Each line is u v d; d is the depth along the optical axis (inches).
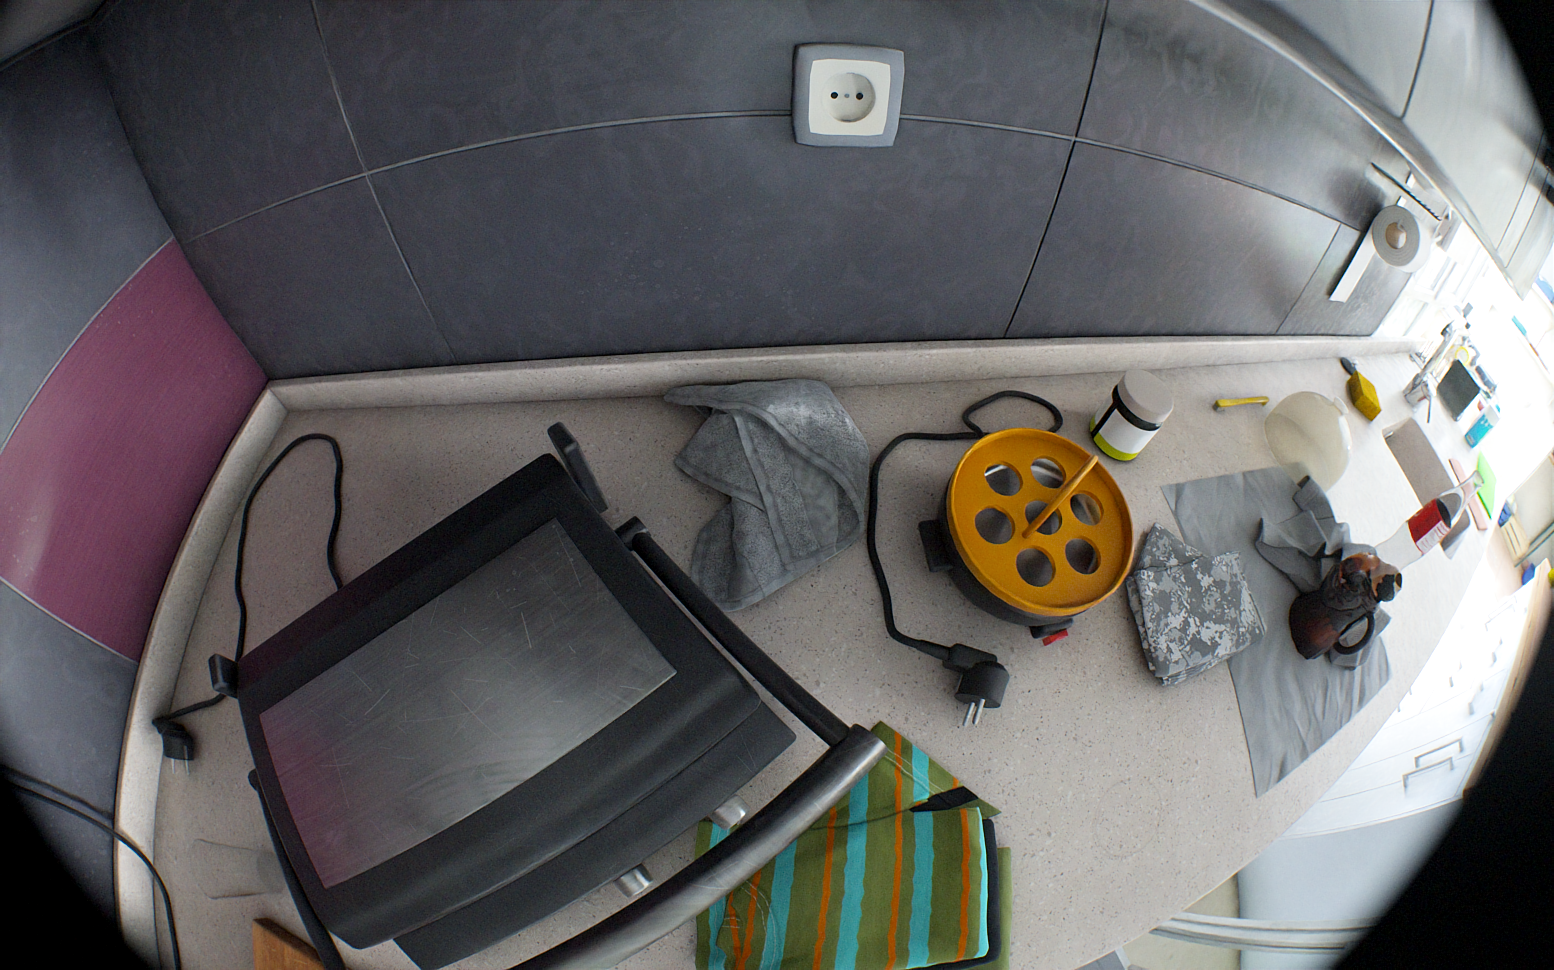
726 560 15.03
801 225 15.53
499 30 10.14
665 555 11.02
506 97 11.64
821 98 12.06
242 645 10.98
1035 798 8.94
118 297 9.13
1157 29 4.55
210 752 7.50
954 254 16.45
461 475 17.49
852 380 20.05
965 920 5.88
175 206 11.02
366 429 19.13
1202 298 17.86
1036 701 11.06
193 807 5.47
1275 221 14.04
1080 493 14.06
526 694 8.21
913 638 12.34
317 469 17.41
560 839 6.41
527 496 11.76
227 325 15.98
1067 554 12.88
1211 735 8.54
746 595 13.89
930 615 13.49
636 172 13.87
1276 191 12.88
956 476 13.81
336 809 5.48
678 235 15.62
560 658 8.83
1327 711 6.86
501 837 6.01
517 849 6.00
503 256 15.65
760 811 6.52
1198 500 15.00
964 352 19.10
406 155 12.39
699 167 13.89
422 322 17.46
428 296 16.56
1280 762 6.59
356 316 16.86
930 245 16.17
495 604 9.60
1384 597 5.98
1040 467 15.00
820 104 12.19
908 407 19.48
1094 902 5.96
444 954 4.63
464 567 10.25
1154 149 12.67
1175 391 19.44
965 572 12.31
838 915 6.69
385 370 19.30
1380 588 6.28
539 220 14.78
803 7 10.42
